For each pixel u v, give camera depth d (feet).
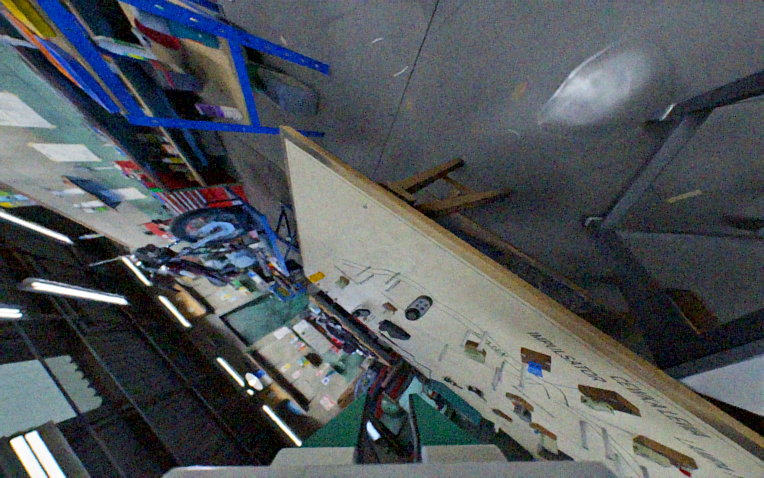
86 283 12.419
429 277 0.864
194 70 2.674
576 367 0.685
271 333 16.012
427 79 2.180
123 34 4.890
